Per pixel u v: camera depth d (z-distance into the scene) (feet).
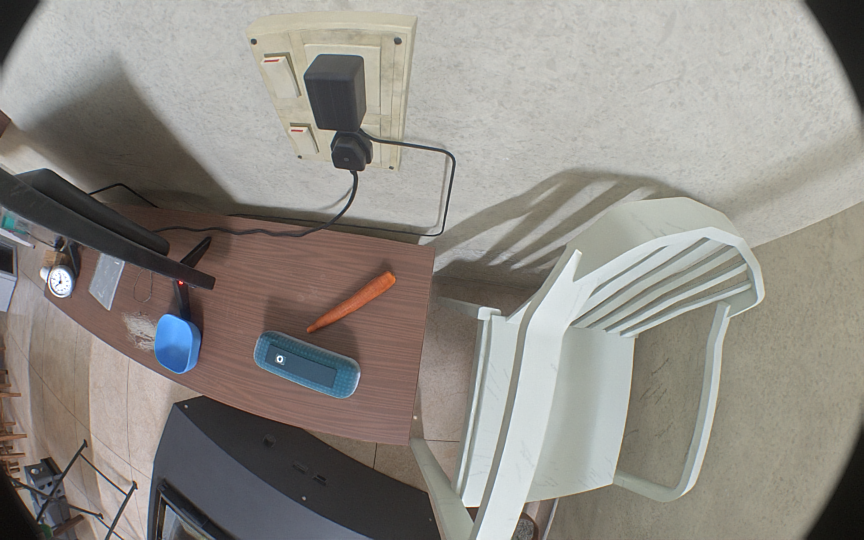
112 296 1.125
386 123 0.748
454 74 0.625
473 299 3.127
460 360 2.928
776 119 0.250
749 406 0.713
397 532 1.477
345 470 2.098
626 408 1.604
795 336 0.499
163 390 2.258
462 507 1.196
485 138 0.868
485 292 3.168
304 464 1.817
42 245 2.038
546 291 0.864
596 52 0.437
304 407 1.227
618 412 1.589
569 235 1.481
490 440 1.454
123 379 2.122
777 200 0.499
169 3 0.271
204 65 0.535
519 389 0.829
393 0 0.416
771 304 0.725
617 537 1.233
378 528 1.438
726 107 0.361
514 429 0.798
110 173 1.124
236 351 1.242
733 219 0.790
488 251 1.979
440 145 0.946
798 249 0.529
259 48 0.455
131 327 1.125
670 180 0.771
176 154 1.021
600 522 1.521
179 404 1.359
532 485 1.387
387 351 1.366
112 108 0.561
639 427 1.649
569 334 1.698
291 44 0.461
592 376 1.640
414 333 1.408
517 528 1.861
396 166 0.976
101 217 0.551
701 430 0.894
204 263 1.331
